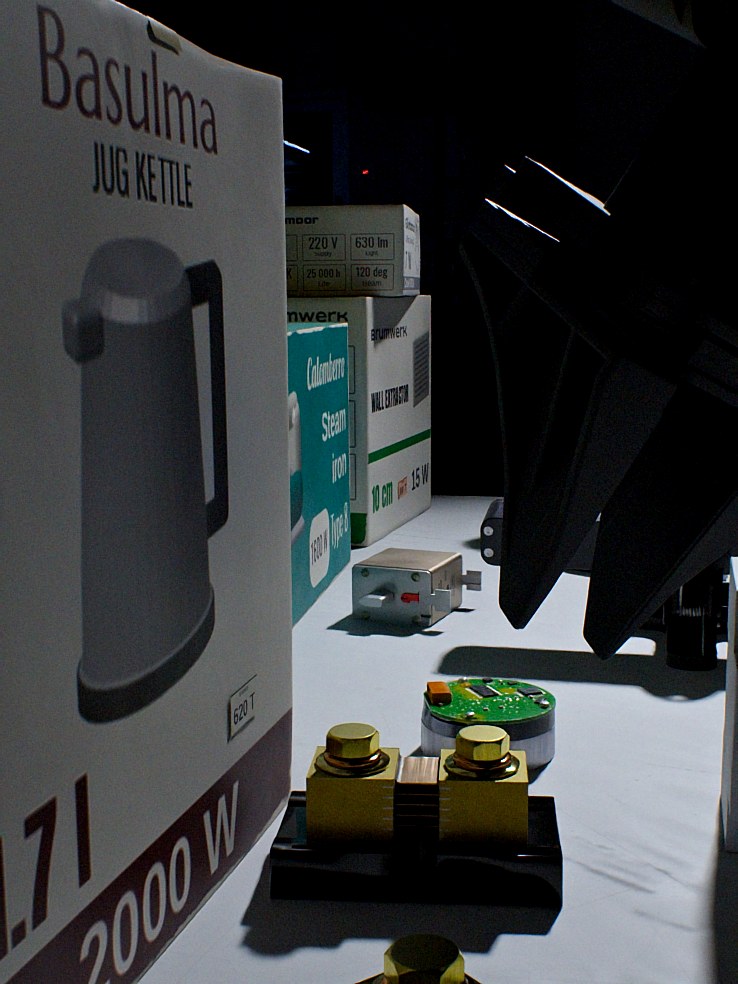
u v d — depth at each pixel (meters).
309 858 0.358
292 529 0.641
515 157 2.293
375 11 7.814
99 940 0.296
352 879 0.359
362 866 0.358
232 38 8.013
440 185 4.707
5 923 0.256
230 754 0.372
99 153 0.282
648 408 0.315
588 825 0.410
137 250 0.301
